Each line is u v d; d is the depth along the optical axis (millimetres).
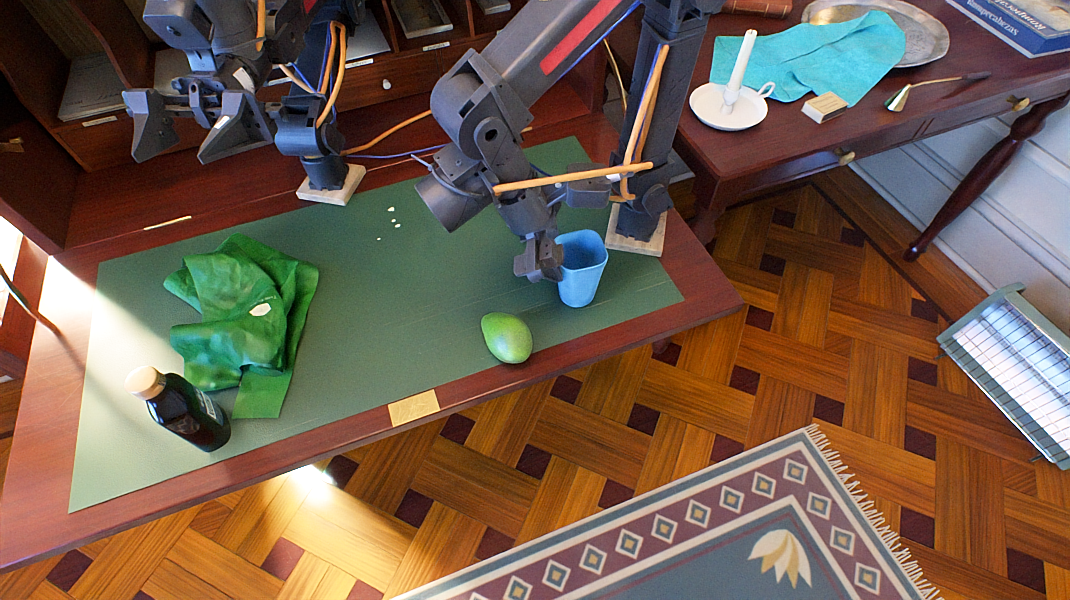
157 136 545
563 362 685
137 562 1254
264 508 1318
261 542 1273
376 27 994
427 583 1214
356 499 1326
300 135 747
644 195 677
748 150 936
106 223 849
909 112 986
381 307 741
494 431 1419
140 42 936
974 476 1322
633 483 1332
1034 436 1333
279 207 860
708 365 1517
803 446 1369
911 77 1049
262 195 878
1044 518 1263
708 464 1355
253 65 603
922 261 1714
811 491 1304
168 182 901
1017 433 1382
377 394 665
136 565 1250
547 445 1393
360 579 1222
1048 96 1164
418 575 1224
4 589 1228
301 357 698
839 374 1491
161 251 811
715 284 751
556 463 1366
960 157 1620
